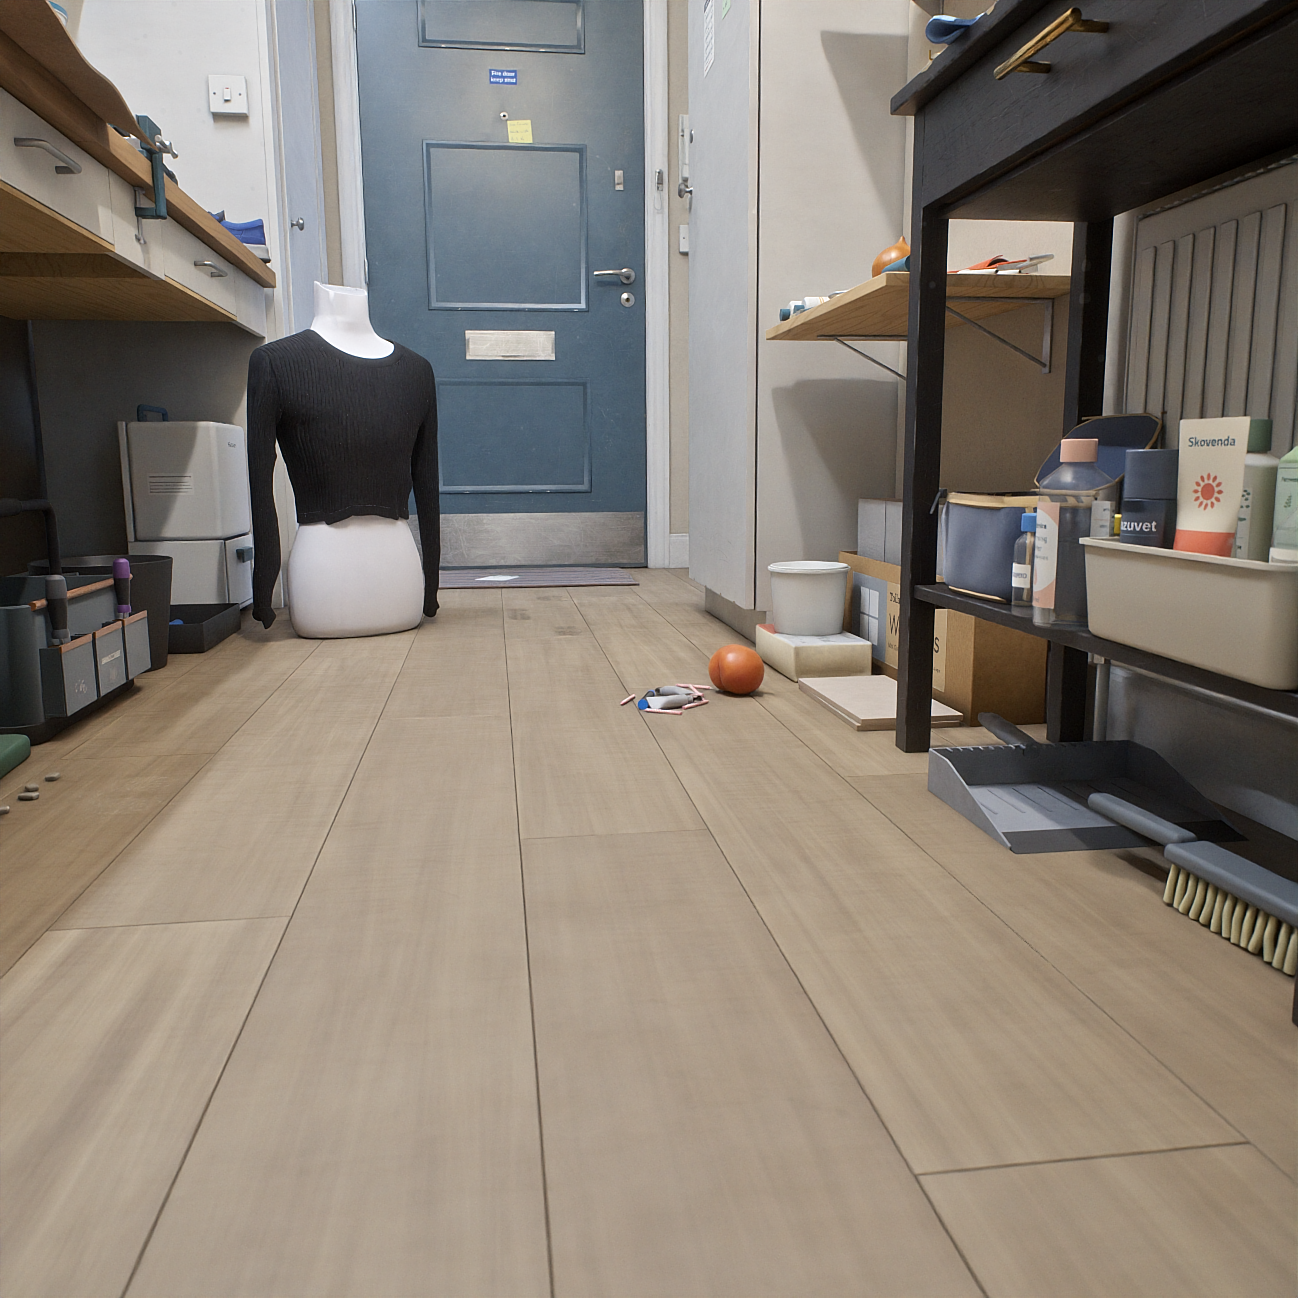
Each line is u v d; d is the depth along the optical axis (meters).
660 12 3.644
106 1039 0.722
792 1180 0.575
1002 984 0.789
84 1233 0.539
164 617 2.035
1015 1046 0.705
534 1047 0.710
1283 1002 0.760
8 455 2.601
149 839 1.109
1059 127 0.993
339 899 0.952
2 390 2.580
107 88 1.390
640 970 0.815
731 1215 0.549
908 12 2.032
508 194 3.684
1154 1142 0.605
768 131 2.032
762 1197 0.562
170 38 2.698
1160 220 1.179
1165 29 0.832
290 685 1.883
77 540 2.807
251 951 0.851
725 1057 0.695
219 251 2.313
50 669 1.487
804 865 1.025
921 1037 0.717
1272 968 0.811
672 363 3.847
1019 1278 0.505
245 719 1.633
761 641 2.056
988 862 1.029
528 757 1.409
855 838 1.097
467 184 3.661
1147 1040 0.711
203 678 1.951
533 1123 0.627
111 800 1.241
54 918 0.917
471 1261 0.519
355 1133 0.619
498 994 0.780
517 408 3.800
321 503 2.342
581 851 1.066
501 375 3.775
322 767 1.369
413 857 1.053
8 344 2.619
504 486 3.835
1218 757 1.197
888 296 1.518
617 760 1.392
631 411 3.855
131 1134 0.619
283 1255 0.523
